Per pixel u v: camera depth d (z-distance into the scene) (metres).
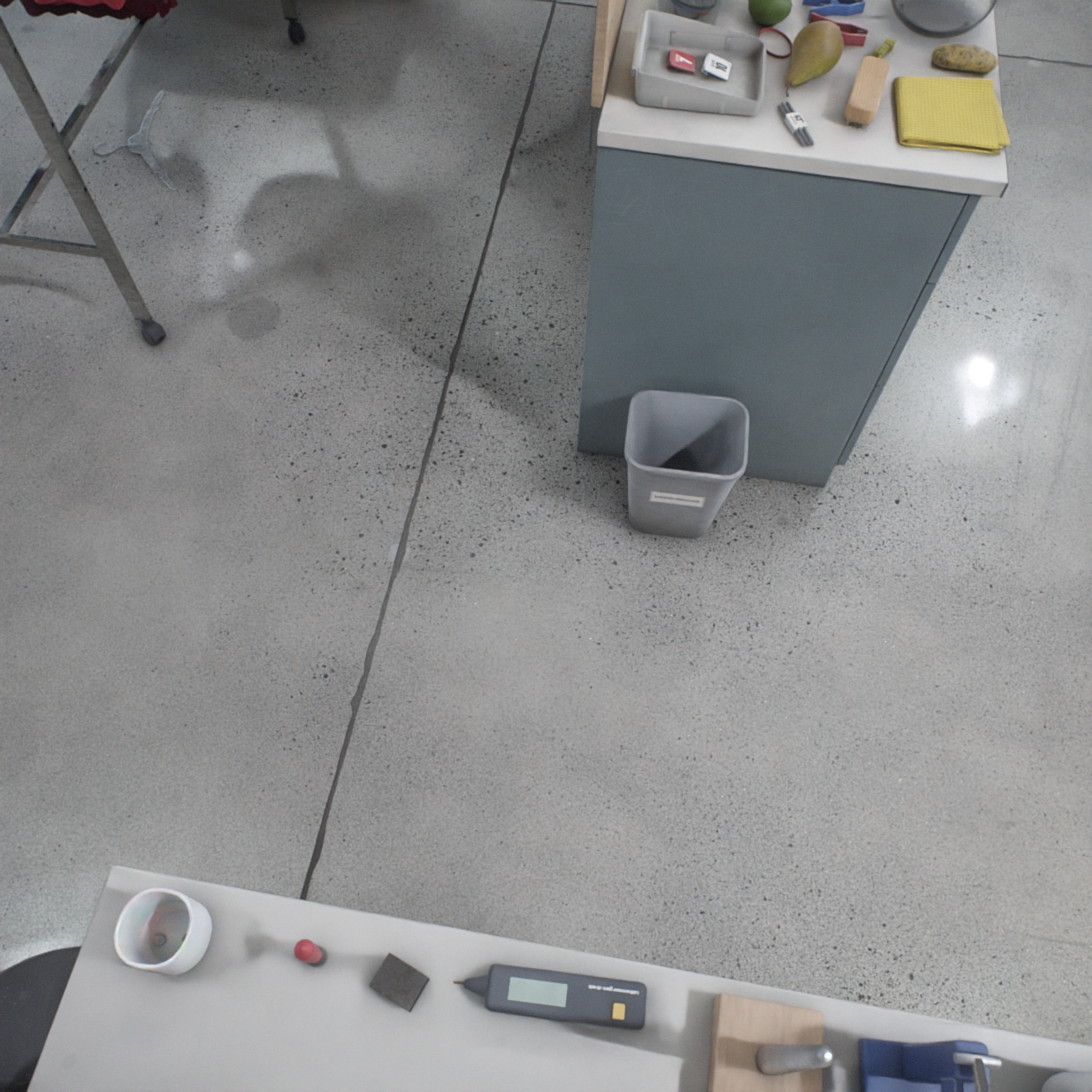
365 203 2.601
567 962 0.859
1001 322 2.437
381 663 1.967
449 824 1.814
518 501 2.158
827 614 2.037
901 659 1.991
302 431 2.239
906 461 2.228
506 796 1.841
